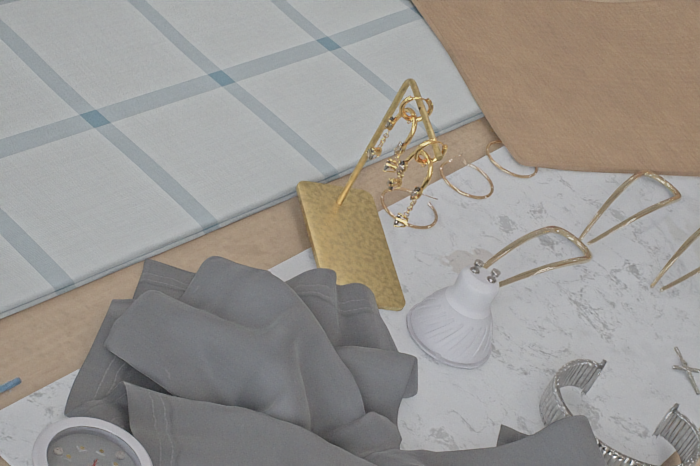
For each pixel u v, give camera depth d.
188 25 1.029
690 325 1.001
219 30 1.040
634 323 0.979
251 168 0.941
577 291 0.982
